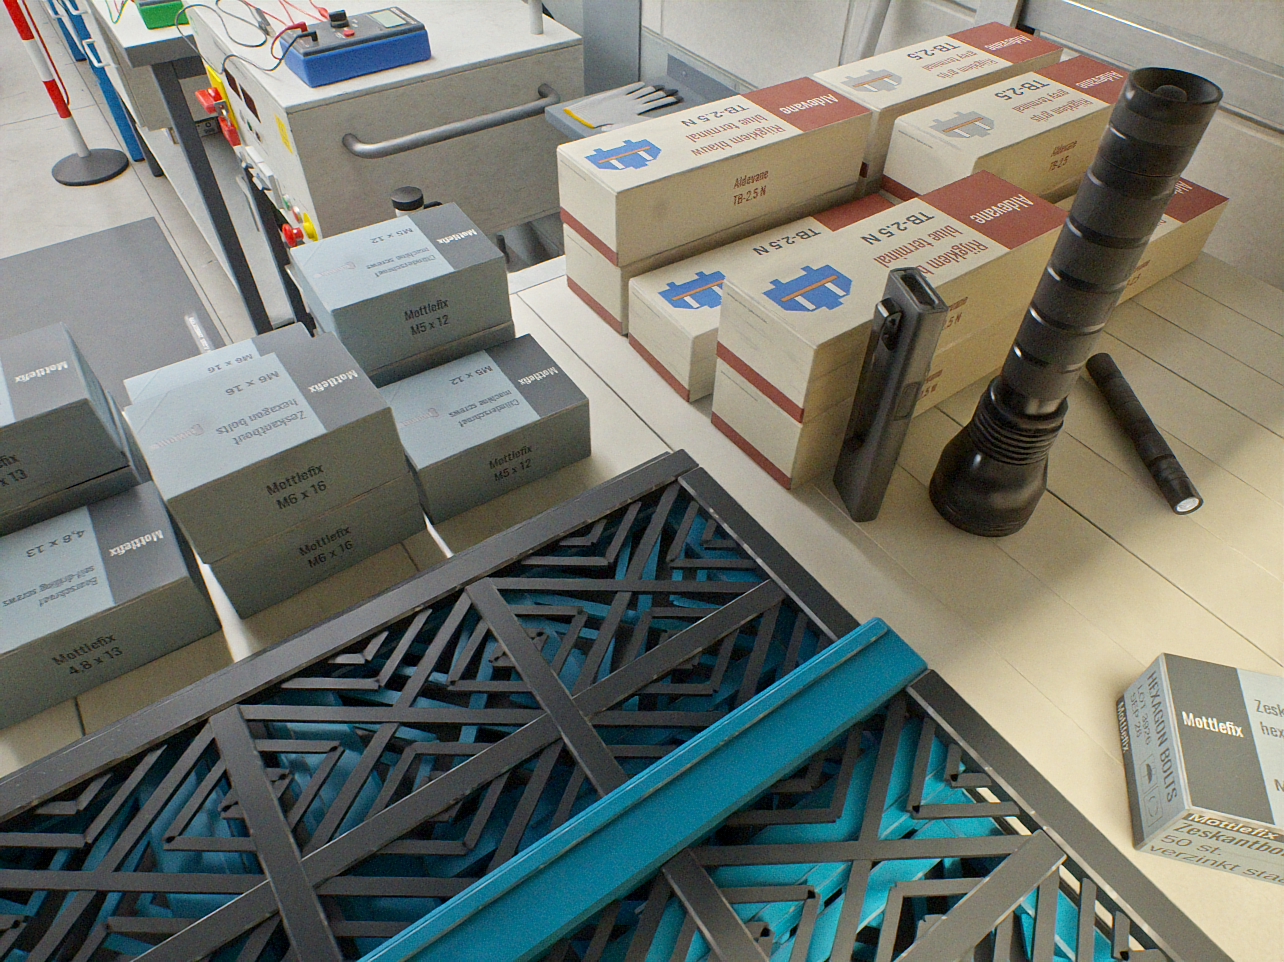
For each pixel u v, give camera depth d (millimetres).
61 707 371
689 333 480
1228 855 322
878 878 304
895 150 572
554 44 1352
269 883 286
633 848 280
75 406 376
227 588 384
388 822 301
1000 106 575
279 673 338
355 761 328
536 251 2148
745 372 448
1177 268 625
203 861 301
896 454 416
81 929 296
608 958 270
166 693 377
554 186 1525
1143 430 488
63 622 349
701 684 343
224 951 281
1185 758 318
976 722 315
